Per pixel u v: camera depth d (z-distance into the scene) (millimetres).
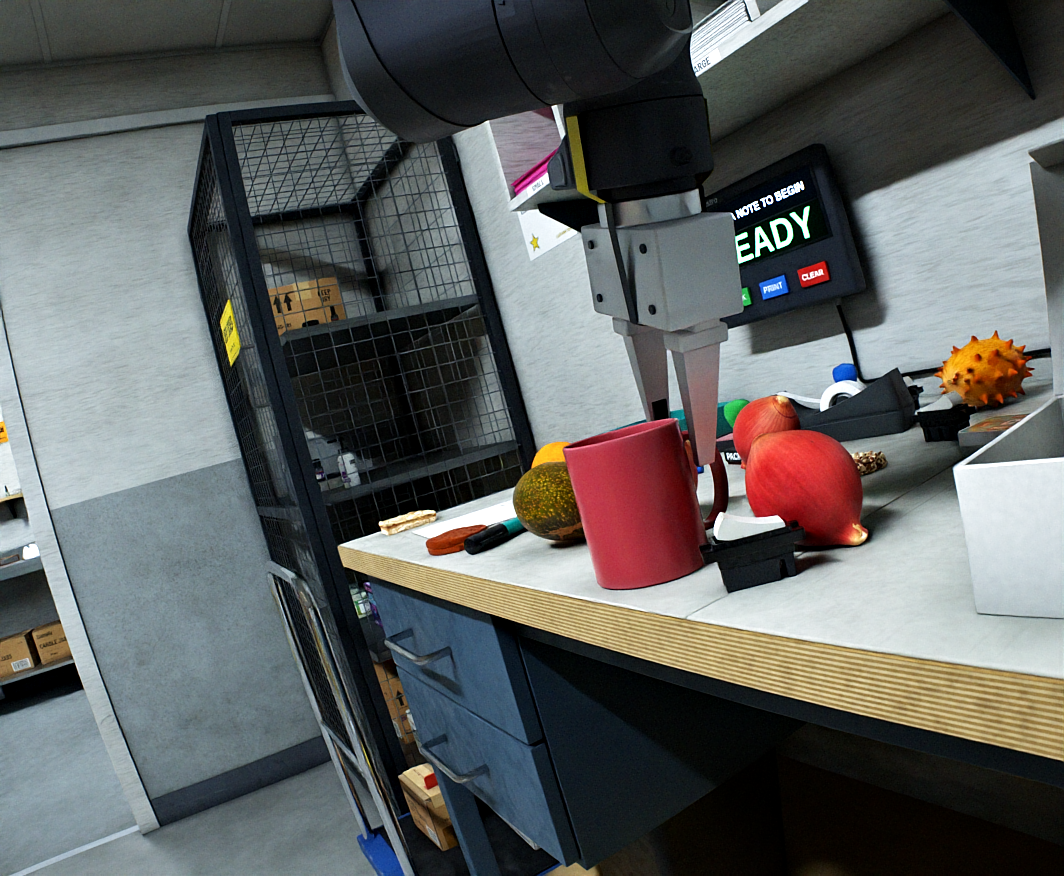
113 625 2096
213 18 2202
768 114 1018
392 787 1652
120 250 2197
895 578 344
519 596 554
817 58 827
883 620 301
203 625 2234
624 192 423
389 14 332
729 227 416
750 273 1055
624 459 452
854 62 863
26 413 2022
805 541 425
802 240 955
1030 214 737
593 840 694
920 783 1086
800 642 311
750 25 730
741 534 399
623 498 455
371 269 2567
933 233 852
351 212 2598
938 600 301
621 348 1516
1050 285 351
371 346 2198
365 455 2553
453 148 1881
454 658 789
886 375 725
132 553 2148
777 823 950
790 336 1104
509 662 670
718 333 439
